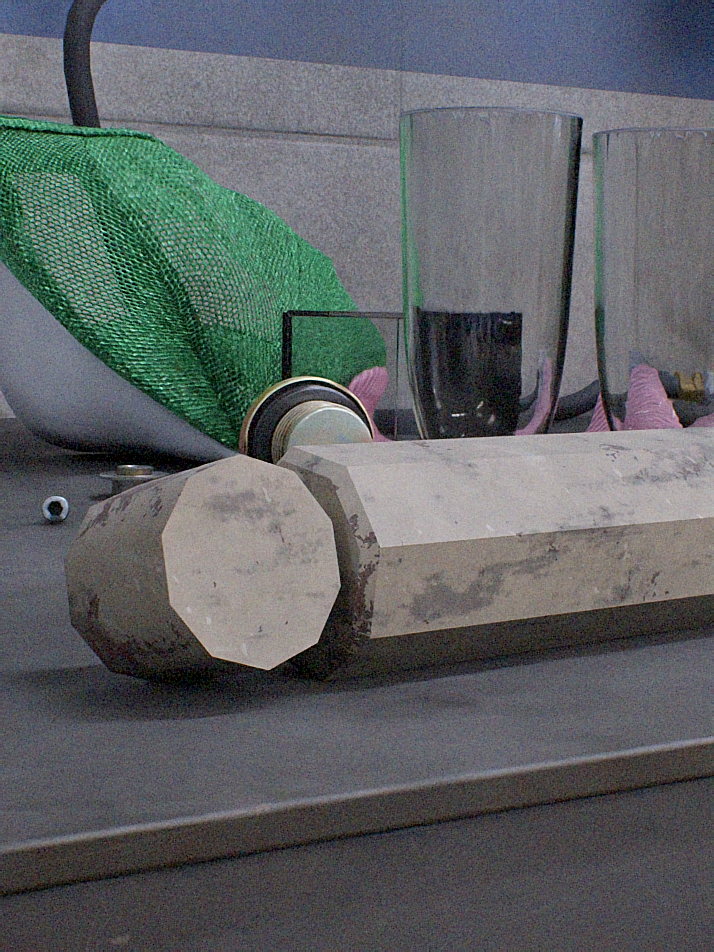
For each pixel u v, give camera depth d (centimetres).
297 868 31.1
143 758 33.1
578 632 43.9
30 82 121.1
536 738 35.1
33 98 121.3
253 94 130.0
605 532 42.4
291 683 39.7
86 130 83.1
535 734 35.4
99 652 38.8
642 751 34.5
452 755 33.7
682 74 150.9
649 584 43.7
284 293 84.9
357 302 136.2
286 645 37.1
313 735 35.0
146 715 36.5
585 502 42.4
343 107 134.0
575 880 34.4
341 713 36.9
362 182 135.4
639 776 34.5
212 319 82.2
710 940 36.4
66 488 78.0
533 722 36.4
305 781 31.7
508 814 33.4
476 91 140.1
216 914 30.3
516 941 33.8
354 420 67.6
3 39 119.8
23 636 44.5
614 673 41.3
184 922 30.0
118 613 37.2
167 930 29.8
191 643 36.1
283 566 37.4
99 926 29.2
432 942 32.7
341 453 40.3
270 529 37.3
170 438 85.6
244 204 84.8
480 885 33.2
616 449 44.3
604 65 146.5
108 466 88.1
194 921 30.1
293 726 35.7
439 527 39.5
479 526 40.1
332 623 39.1
